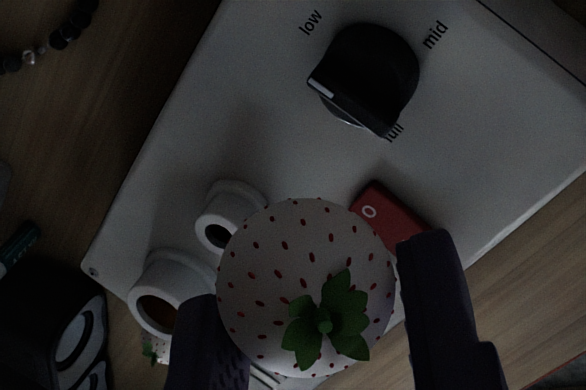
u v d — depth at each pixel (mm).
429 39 272
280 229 142
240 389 154
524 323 406
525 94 271
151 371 584
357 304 139
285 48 300
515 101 274
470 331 130
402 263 149
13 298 510
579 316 388
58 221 515
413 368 127
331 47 276
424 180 312
